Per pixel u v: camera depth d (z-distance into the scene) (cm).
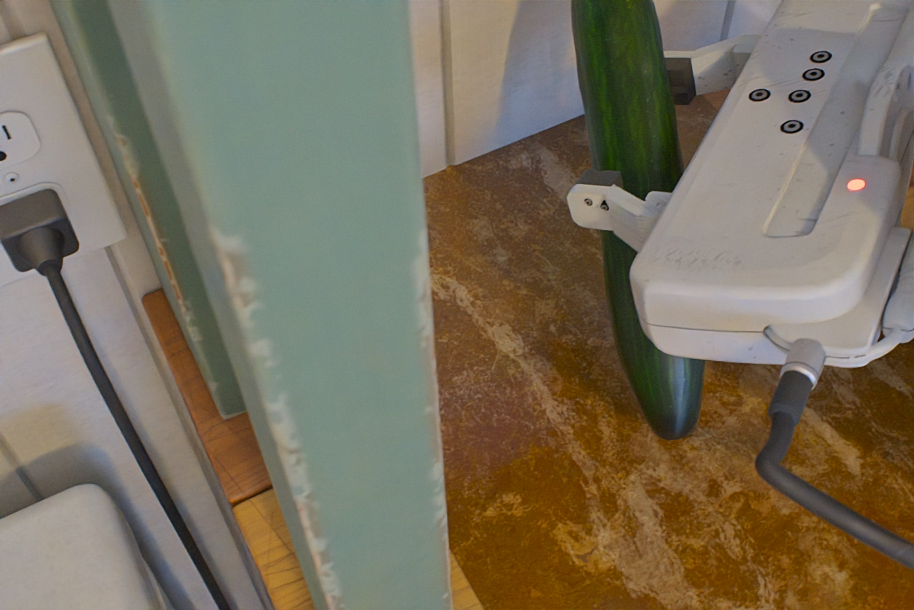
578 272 52.5
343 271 18.7
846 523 29.3
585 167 56.9
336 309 19.4
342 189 17.2
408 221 18.6
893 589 42.4
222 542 73.4
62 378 53.9
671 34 58.3
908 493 44.9
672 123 42.7
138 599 46.4
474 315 51.0
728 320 34.0
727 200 36.1
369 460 23.9
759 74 40.9
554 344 49.9
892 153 36.8
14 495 58.7
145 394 58.0
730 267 33.7
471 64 52.3
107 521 48.6
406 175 17.7
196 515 69.3
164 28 13.5
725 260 34.0
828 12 42.7
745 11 60.0
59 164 43.9
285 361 19.7
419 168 17.8
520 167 57.0
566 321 50.7
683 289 33.9
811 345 32.1
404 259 19.3
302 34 14.6
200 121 14.8
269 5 14.0
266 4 14.0
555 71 55.7
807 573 42.9
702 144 39.0
